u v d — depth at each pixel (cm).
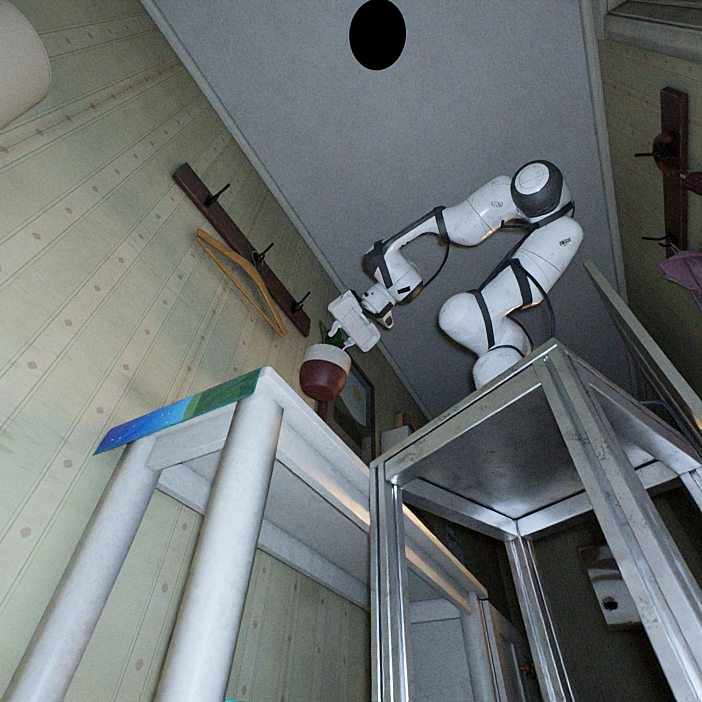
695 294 122.0
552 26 142.2
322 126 165.2
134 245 95.8
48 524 60.8
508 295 89.0
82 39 104.7
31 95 63.9
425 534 95.9
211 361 105.9
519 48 146.5
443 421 64.2
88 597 54.1
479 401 59.8
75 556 57.9
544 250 86.7
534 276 87.7
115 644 63.3
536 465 72.2
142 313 90.9
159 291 97.9
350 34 137.8
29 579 56.7
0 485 57.4
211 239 118.7
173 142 124.9
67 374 71.1
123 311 86.4
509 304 89.0
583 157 170.9
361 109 160.7
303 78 154.1
